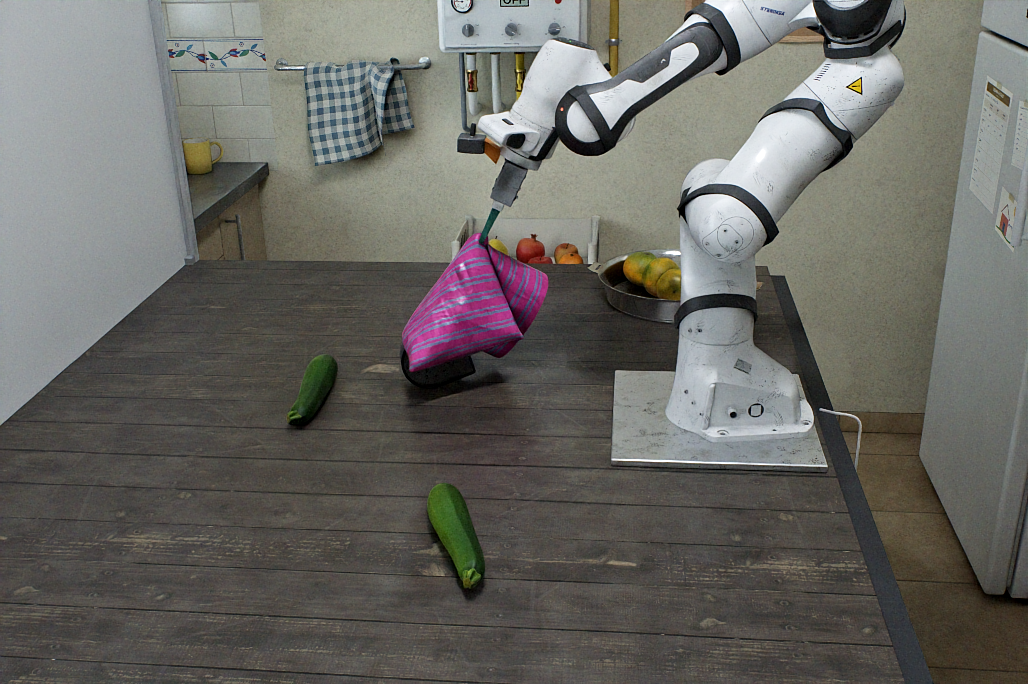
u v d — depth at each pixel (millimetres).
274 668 1177
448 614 1256
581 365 1882
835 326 3387
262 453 1622
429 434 1663
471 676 1157
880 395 3464
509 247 3369
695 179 1543
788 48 3070
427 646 1204
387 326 2070
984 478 2671
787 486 1496
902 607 1250
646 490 1496
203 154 3232
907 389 3445
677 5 3057
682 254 1597
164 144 2317
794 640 1197
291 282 2311
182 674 1172
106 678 1169
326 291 2255
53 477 1572
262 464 1591
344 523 1439
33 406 1790
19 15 1761
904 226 3236
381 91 3127
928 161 3152
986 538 2647
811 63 3079
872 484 3224
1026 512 2558
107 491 1532
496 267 1749
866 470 3299
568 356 1919
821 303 3362
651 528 1409
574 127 1520
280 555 1375
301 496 1505
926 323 3350
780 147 1453
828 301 3357
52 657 1204
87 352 1992
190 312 2165
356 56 3216
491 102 3226
